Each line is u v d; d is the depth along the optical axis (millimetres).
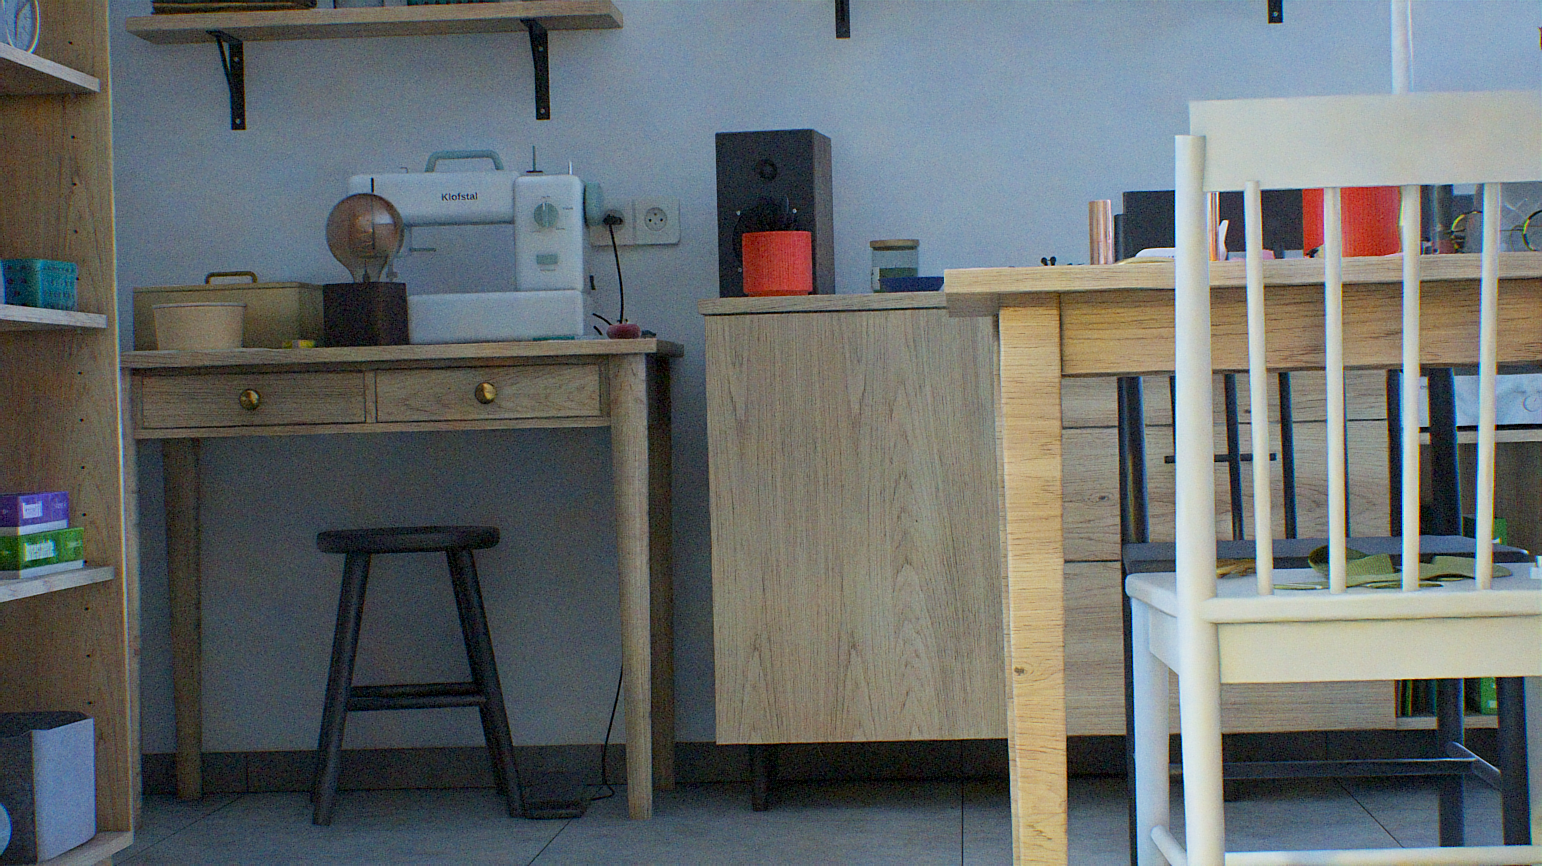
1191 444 2798
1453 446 3892
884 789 5354
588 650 5530
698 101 5510
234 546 5565
